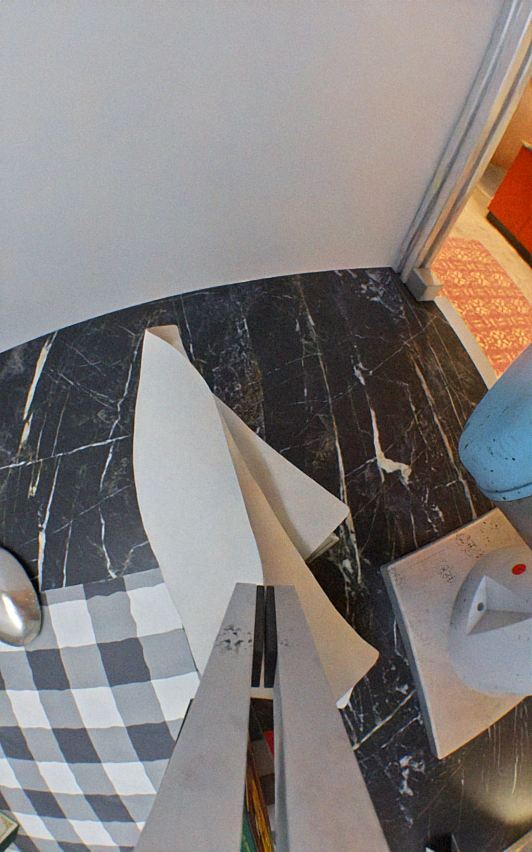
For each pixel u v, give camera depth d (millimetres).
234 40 90
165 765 164
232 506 186
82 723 170
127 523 227
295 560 147
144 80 104
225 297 302
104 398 259
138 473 197
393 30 79
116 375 267
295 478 177
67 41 59
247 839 62
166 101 123
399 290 326
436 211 235
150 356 178
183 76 109
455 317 325
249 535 189
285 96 136
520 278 1743
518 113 1973
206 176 189
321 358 284
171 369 163
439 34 73
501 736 172
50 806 131
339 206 244
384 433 264
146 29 70
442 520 241
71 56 70
